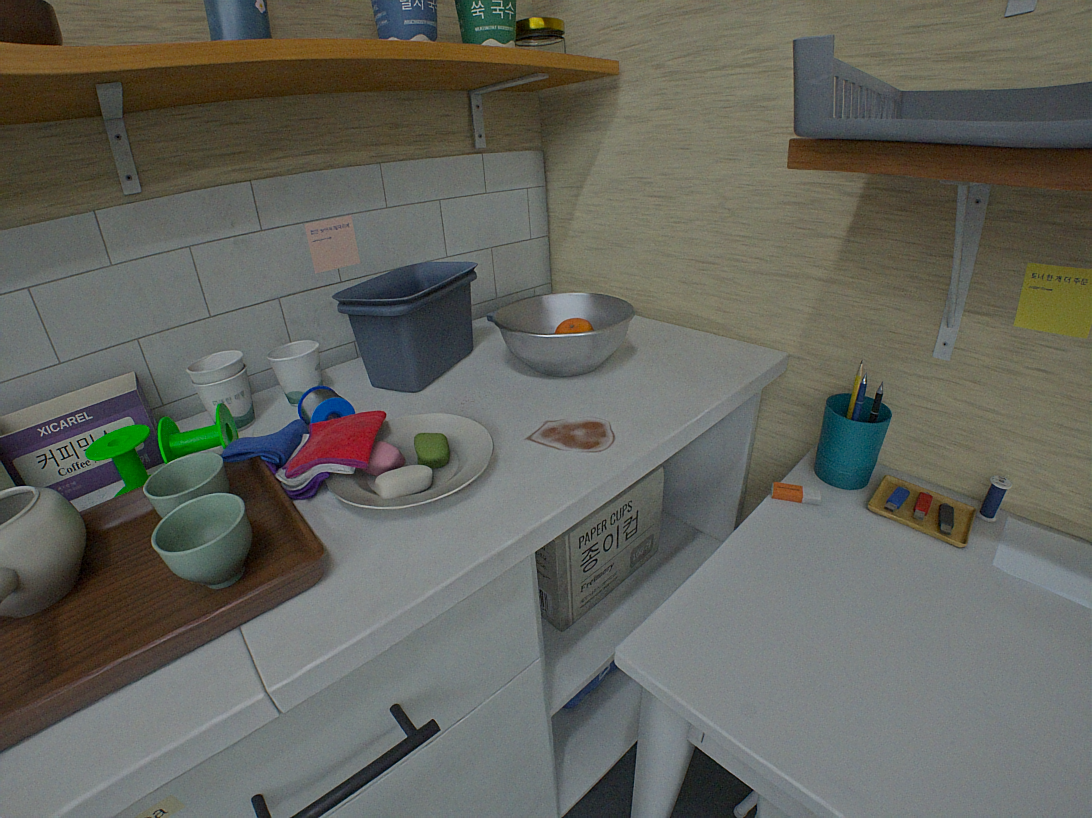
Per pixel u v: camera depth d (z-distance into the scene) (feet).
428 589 1.181
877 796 0.973
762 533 1.845
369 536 1.366
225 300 2.115
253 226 2.098
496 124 2.807
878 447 1.921
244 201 2.037
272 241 2.177
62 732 0.818
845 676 1.274
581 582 2.480
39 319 1.625
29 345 1.623
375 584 1.203
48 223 1.555
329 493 1.561
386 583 1.204
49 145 1.501
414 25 1.848
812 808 1.016
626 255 2.905
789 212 2.105
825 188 1.946
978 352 1.703
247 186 2.024
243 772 1.004
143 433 1.542
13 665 0.937
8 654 0.963
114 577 1.207
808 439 2.431
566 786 2.790
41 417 1.620
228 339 2.176
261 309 2.239
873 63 1.610
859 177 1.825
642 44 2.298
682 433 1.793
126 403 1.636
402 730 1.342
